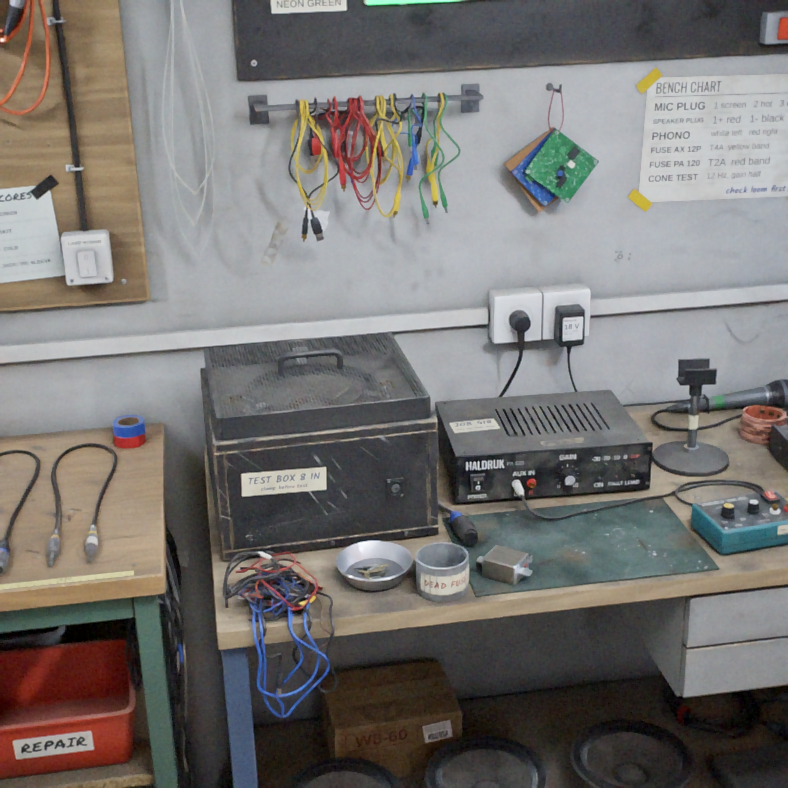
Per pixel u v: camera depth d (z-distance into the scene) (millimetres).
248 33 1912
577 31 1996
